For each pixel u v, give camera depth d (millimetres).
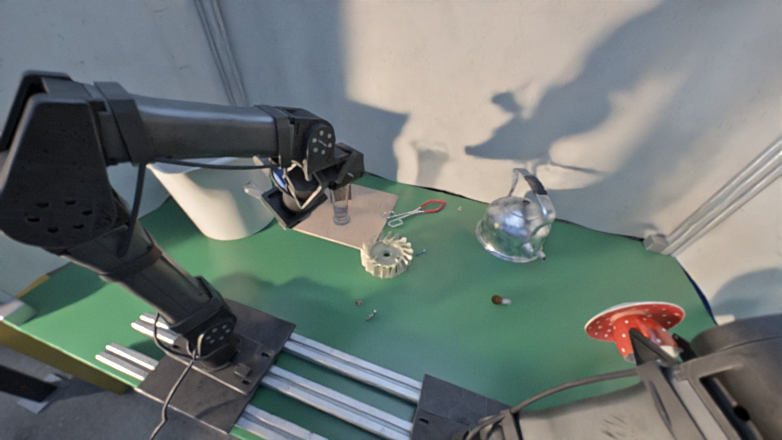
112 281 275
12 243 563
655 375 201
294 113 366
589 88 644
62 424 989
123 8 626
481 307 634
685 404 184
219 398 441
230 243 727
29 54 514
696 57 554
